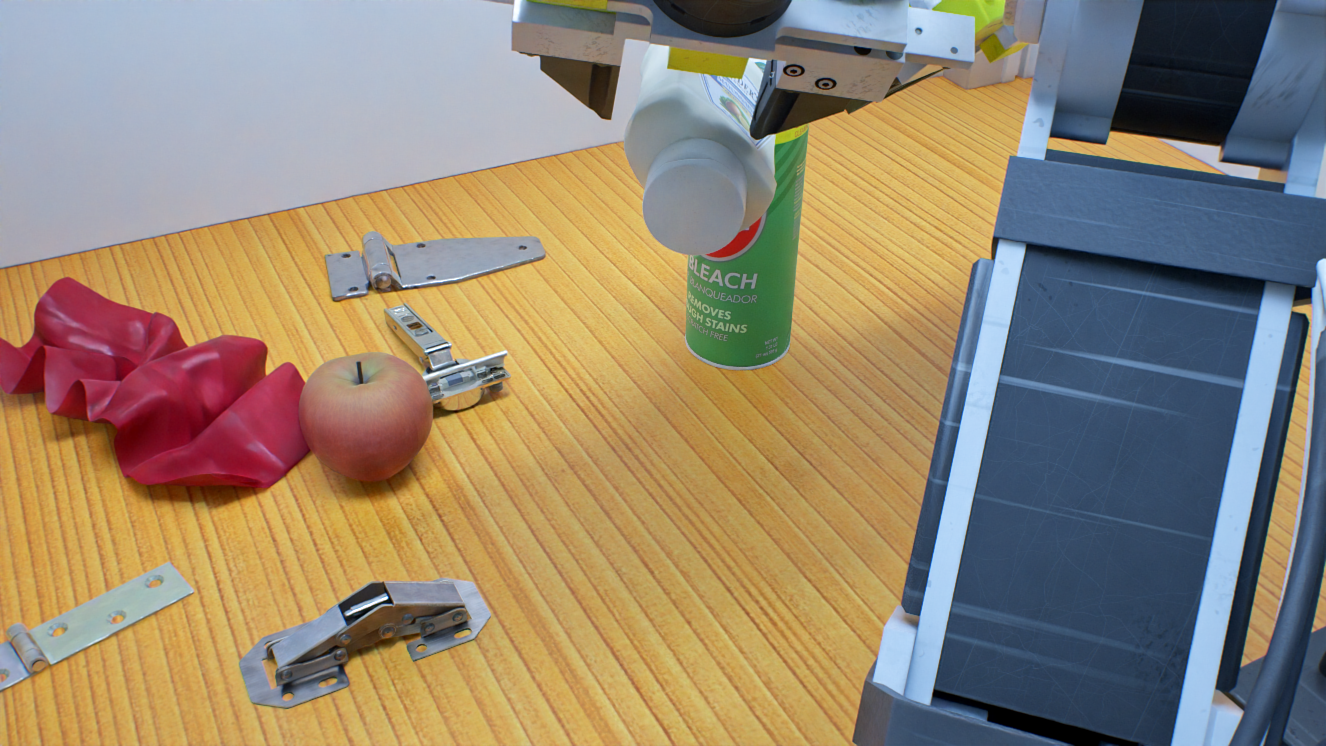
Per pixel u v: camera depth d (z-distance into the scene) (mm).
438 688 553
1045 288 281
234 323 791
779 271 723
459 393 706
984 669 278
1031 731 315
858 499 661
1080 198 278
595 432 705
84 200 844
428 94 920
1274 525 648
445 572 612
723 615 591
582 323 797
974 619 279
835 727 538
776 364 762
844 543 633
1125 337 276
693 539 634
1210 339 272
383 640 575
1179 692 268
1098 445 276
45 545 624
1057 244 279
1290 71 256
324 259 858
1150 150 1020
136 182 854
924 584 284
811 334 790
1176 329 274
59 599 594
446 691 551
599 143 1012
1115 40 264
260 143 880
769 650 574
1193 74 264
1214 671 265
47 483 662
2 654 563
